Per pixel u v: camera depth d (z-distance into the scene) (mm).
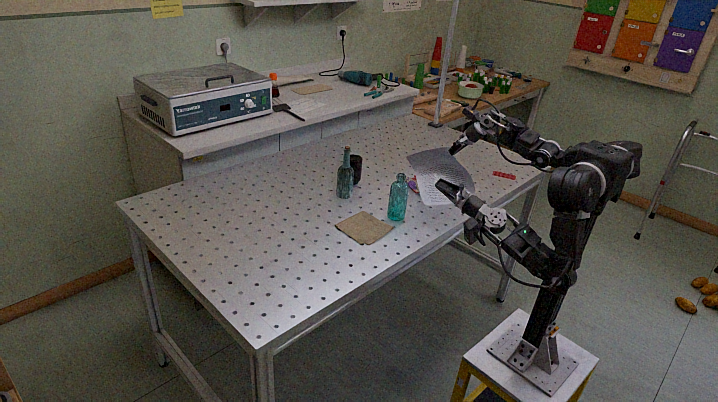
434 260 2724
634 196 3492
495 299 2461
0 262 1959
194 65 2241
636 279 2700
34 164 1903
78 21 1808
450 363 2065
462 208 1236
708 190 3140
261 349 1054
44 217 2018
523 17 3656
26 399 1753
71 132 1958
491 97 3174
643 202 3460
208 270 1265
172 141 1792
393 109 2601
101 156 2093
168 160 1841
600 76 3397
